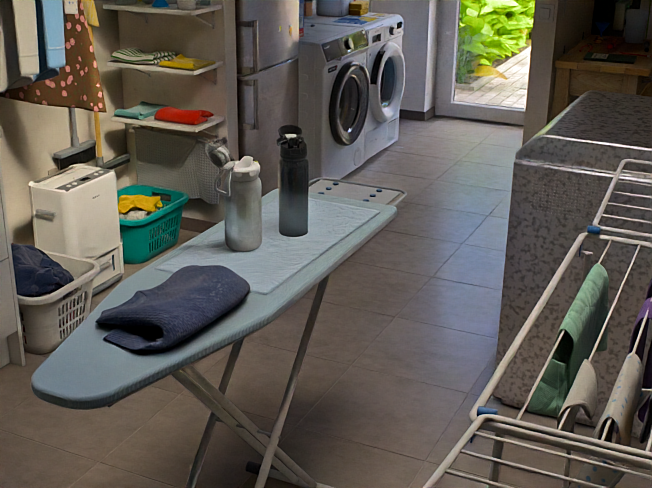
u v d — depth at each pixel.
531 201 2.935
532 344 3.096
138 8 4.162
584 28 5.092
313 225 2.423
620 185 2.791
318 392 3.318
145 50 4.535
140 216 4.376
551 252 2.960
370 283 4.193
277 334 3.727
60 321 3.548
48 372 1.714
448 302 4.017
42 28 3.324
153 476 2.849
